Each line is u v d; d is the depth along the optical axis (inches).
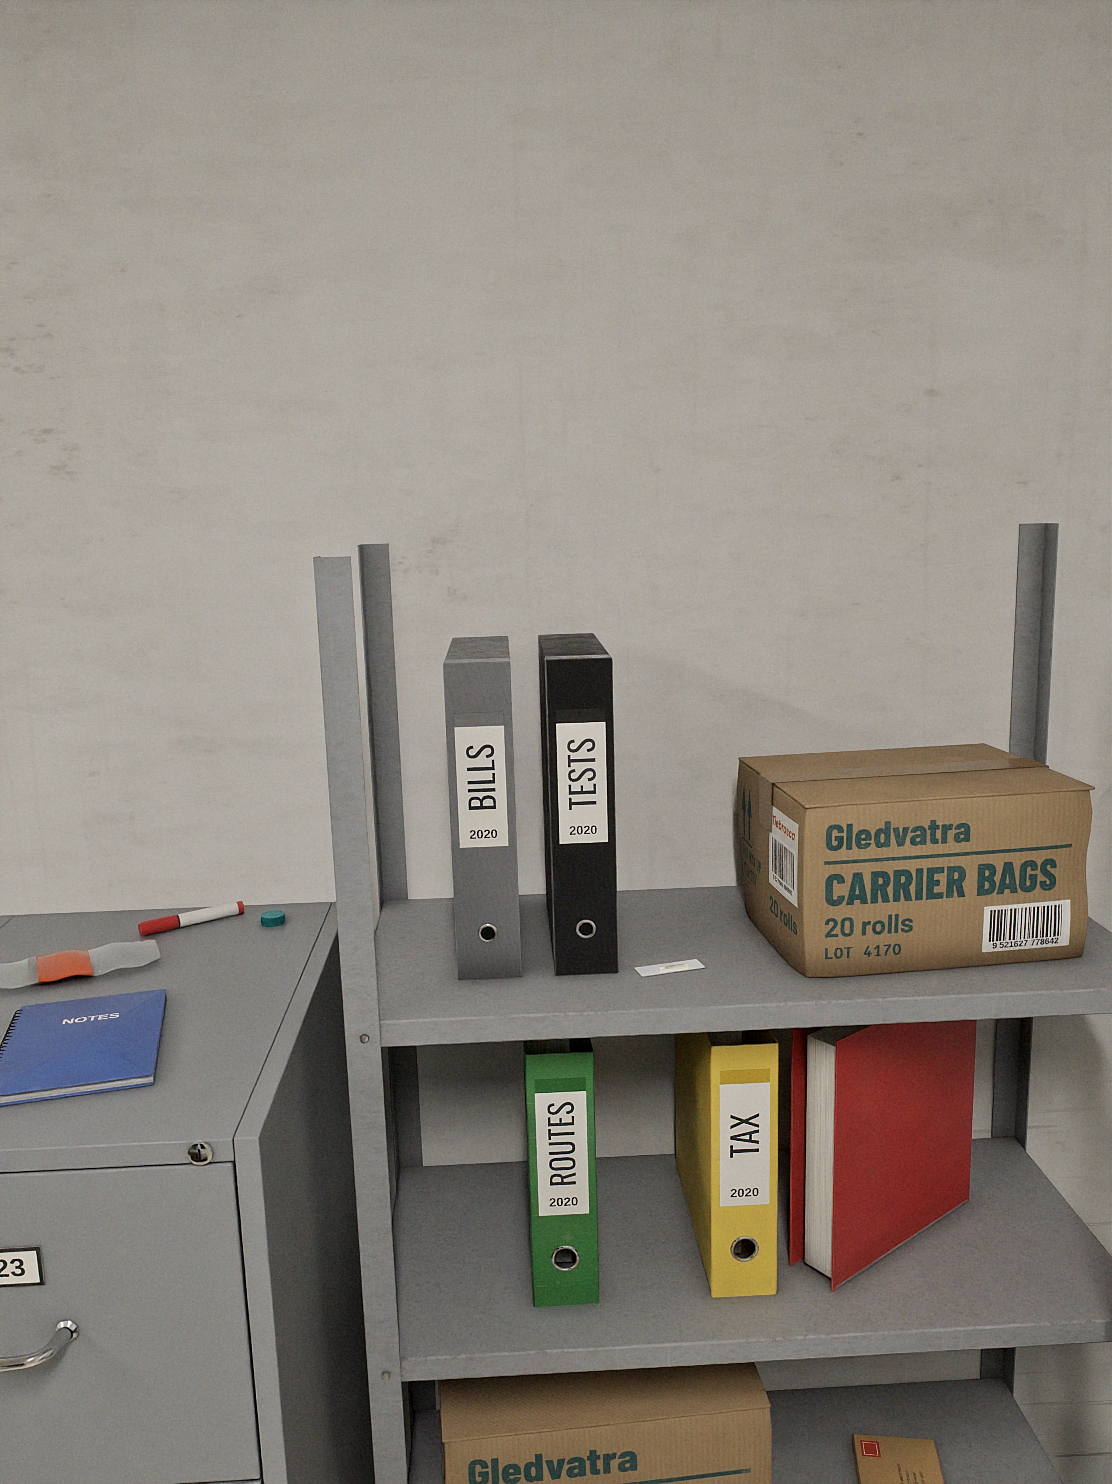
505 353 58.96
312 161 56.90
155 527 59.85
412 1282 56.78
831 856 50.46
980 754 58.52
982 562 61.96
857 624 62.31
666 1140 67.53
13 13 55.14
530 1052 55.19
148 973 54.50
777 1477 64.27
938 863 51.11
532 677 62.12
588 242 58.13
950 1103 59.45
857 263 58.85
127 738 61.83
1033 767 55.41
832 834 50.29
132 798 62.45
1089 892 65.73
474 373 59.08
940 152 58.02
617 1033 49.18
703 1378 57.61
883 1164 56.40
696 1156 58.19
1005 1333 52.70
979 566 62.00
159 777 62.30
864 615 62.23
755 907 57.68
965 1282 55.59
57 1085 42.99
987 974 51.55
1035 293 59.48
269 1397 41.83
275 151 56.74
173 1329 41.16
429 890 64.10
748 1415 55.71
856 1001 49.38
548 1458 54.93
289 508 59.95
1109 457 61.20
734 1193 54.07
